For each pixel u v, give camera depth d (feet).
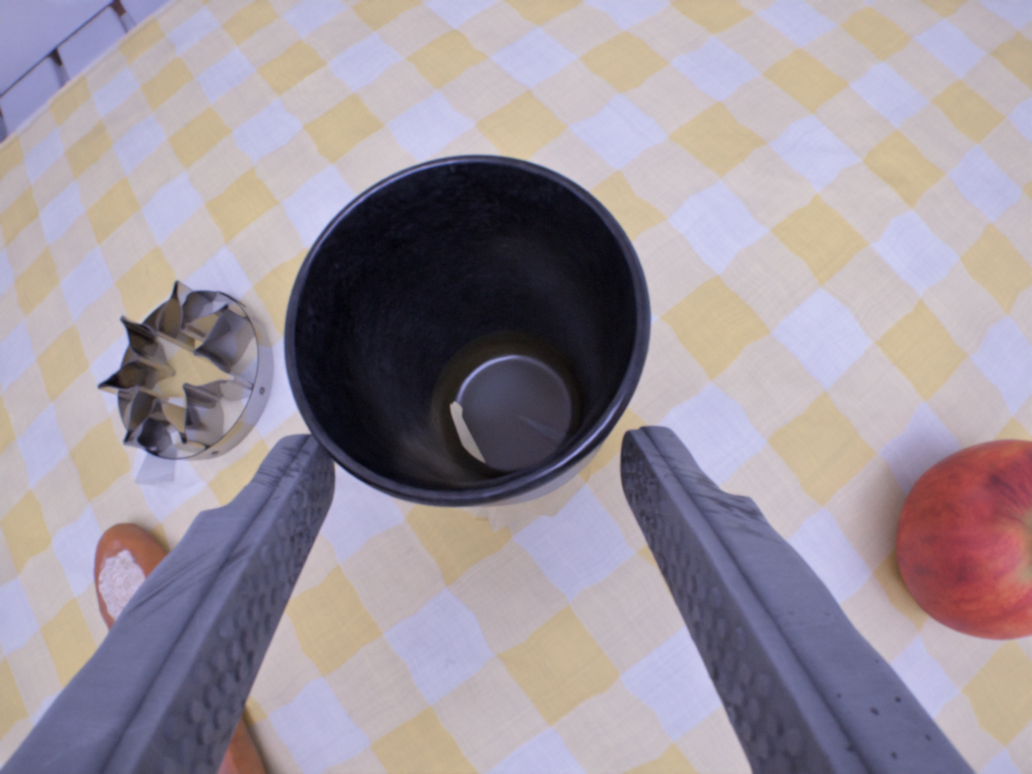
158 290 0.809
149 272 0.820
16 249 0.890
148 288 0.813
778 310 0.679
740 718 0.213
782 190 0.716
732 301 0.689
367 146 0.817
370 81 0.850
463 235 0.464
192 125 0.886
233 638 0.228
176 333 0.732
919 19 0.760
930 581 0.472
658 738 0.582
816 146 0.725
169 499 0.720
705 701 0.585
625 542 0.639
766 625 0.209
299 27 0.910
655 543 0.333
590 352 0.551
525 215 0.422
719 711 0.580
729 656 0.223
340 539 0.682
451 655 0.632
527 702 0.610
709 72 0.776
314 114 0.848
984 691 0.534
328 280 0.399
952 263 0.661
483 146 0.789
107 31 1.018
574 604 0.628
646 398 0.672
